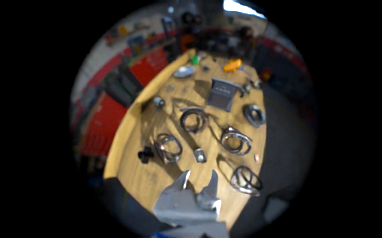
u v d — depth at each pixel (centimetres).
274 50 68.9
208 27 272.1
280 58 73.2
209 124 29.6
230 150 23.2
